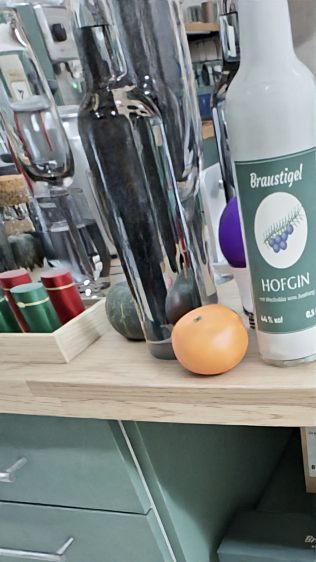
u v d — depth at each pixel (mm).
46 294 518
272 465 1065
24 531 731
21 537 744
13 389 514
